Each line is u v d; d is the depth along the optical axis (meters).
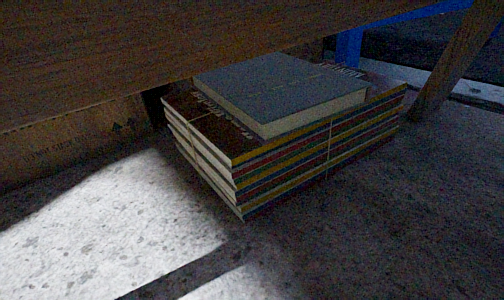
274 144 0.271
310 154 0.316
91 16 0.100
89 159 0.432
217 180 0.312
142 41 0.114
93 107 0.407
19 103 0.099
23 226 0.328
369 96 0.309
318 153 0.323
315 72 0.343
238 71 0.369
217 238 0.291
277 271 0.256
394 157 0.378
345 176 0.354
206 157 0.310
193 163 0.380
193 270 0.263
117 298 0.247
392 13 0.204
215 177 0.314
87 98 0.111
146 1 0.108
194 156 0.362
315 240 0.280
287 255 0.268
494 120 0.432
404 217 0.294
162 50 0.120
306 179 0.330
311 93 0.293
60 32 0.097
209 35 0.129
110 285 0.258
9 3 0.087
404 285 0.236
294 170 0.311
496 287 0.228
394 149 0.392
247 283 0.248
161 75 0.124
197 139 0.314
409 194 0.320
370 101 0.329
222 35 0.133
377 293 0.232
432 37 0.823
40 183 0.395
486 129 0.414
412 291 0.231
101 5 0.100
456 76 0.408
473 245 0.261
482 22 0.331
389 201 0.314
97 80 0.110
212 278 0.255
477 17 0.333
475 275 0.238
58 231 0.318
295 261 0.262
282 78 0.335
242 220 0.304
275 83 0.324
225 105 0.323
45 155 0.392
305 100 0.280
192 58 0.129
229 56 0.140
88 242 0.301
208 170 0.328
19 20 0.090
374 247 0.268
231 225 0.304
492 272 0.239
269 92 0.304
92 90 0.111
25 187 0.390
